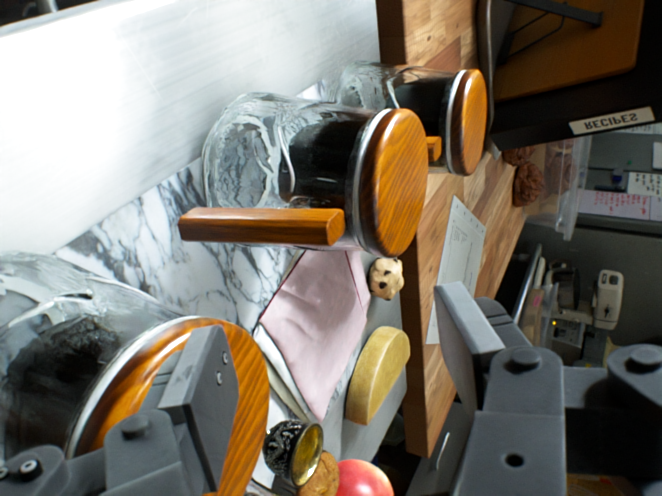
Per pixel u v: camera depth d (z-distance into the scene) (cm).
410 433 93.8
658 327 299.8
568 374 9.7
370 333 63.5
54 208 25.1
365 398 58.3
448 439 203.3
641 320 302.4
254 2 35.8
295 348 44.7
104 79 26.4
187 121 32.0
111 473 8.6
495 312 12.4
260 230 27.5
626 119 75.0
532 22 93.0
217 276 36.4
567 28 88.5
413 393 87.7
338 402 58.1
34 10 87.4
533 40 92.4
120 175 28.2
